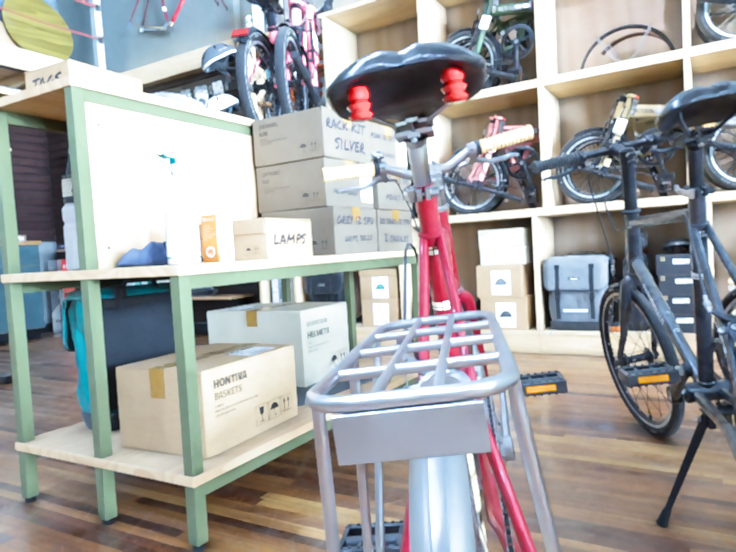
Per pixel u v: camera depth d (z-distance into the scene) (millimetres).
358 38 4001
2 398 2833
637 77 2994
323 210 1714
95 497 1549
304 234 1606
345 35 3883
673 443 1693
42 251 5680
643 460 1578
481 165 3379
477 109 3475
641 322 2903
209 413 1323
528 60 3435
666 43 2885
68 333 1627
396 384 1981
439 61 674
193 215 1286
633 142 1595
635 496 1365
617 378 1953
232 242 1449
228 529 1318
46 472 1764
